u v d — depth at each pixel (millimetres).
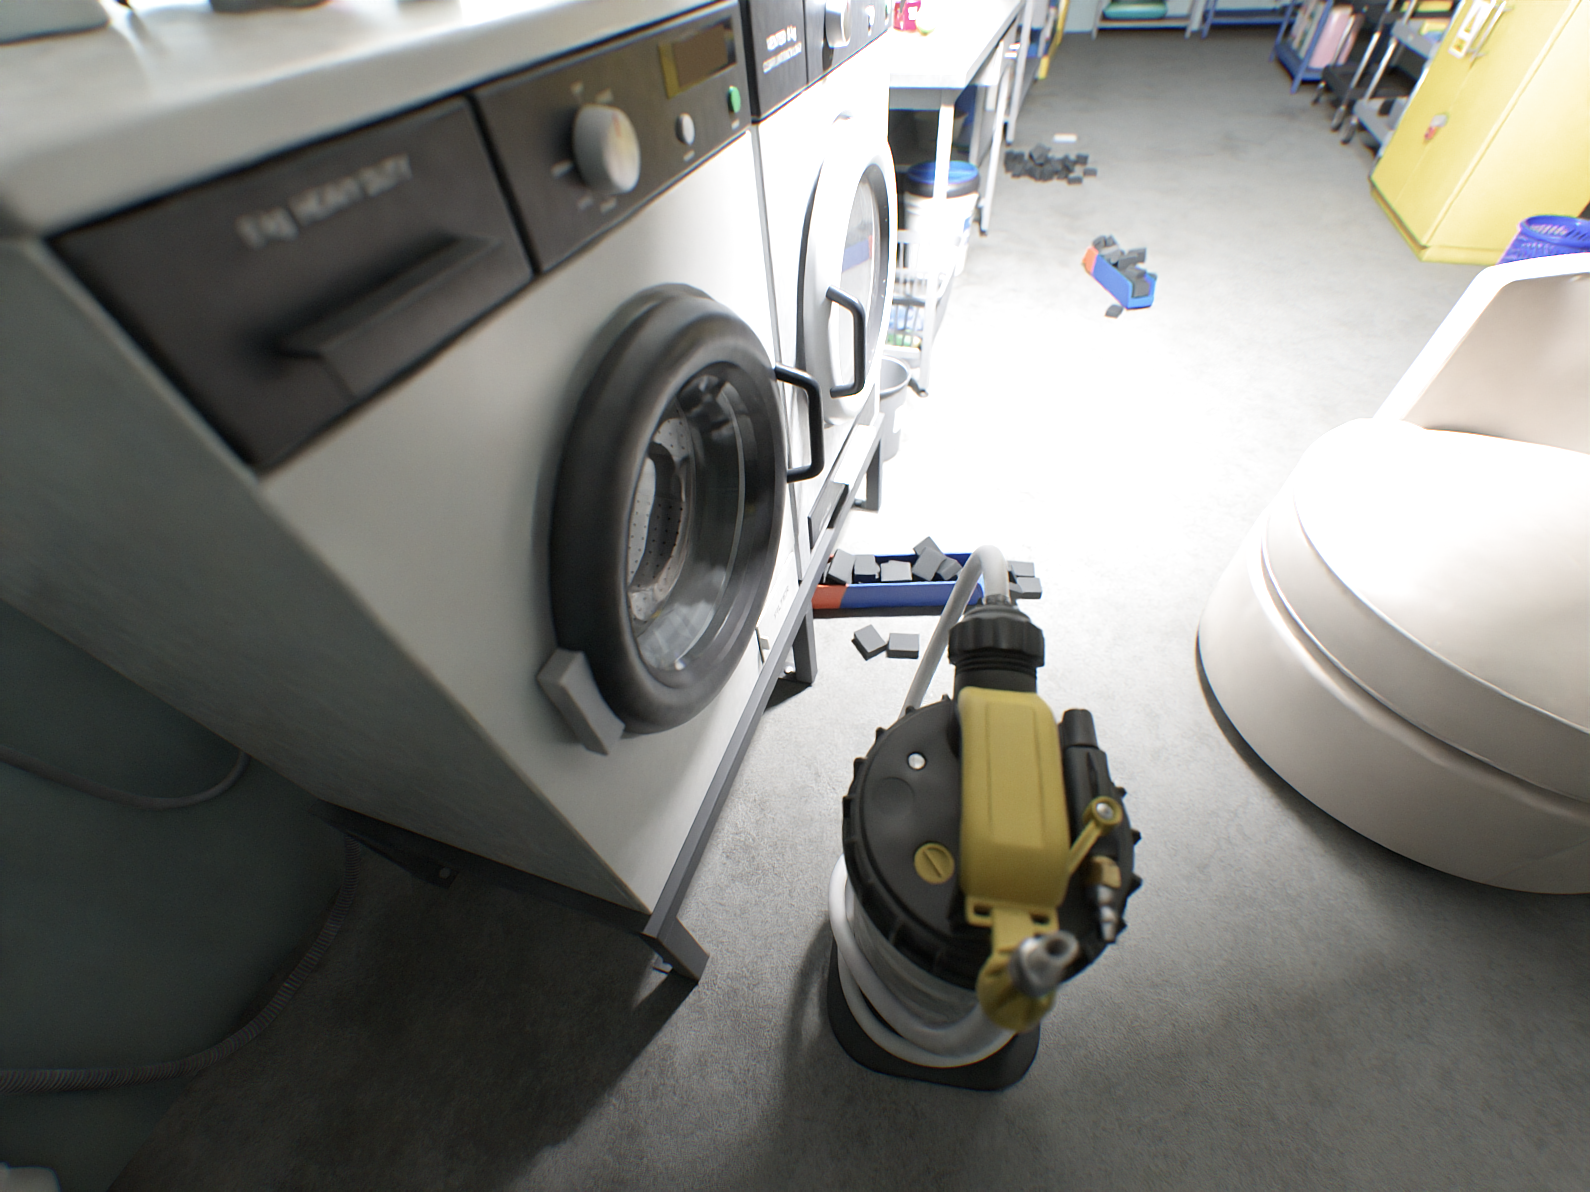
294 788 1049
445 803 677
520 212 383
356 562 331
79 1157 863
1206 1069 935
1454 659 862
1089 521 1723
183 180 234
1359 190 3265
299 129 264
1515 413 1139
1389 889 1084
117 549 392
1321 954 1025
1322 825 1160
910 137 3591
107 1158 896
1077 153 3904
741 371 651
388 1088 966
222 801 946
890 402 1768
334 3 434
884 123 1099
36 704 733
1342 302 2477
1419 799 985
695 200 572
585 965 1064
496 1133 924
